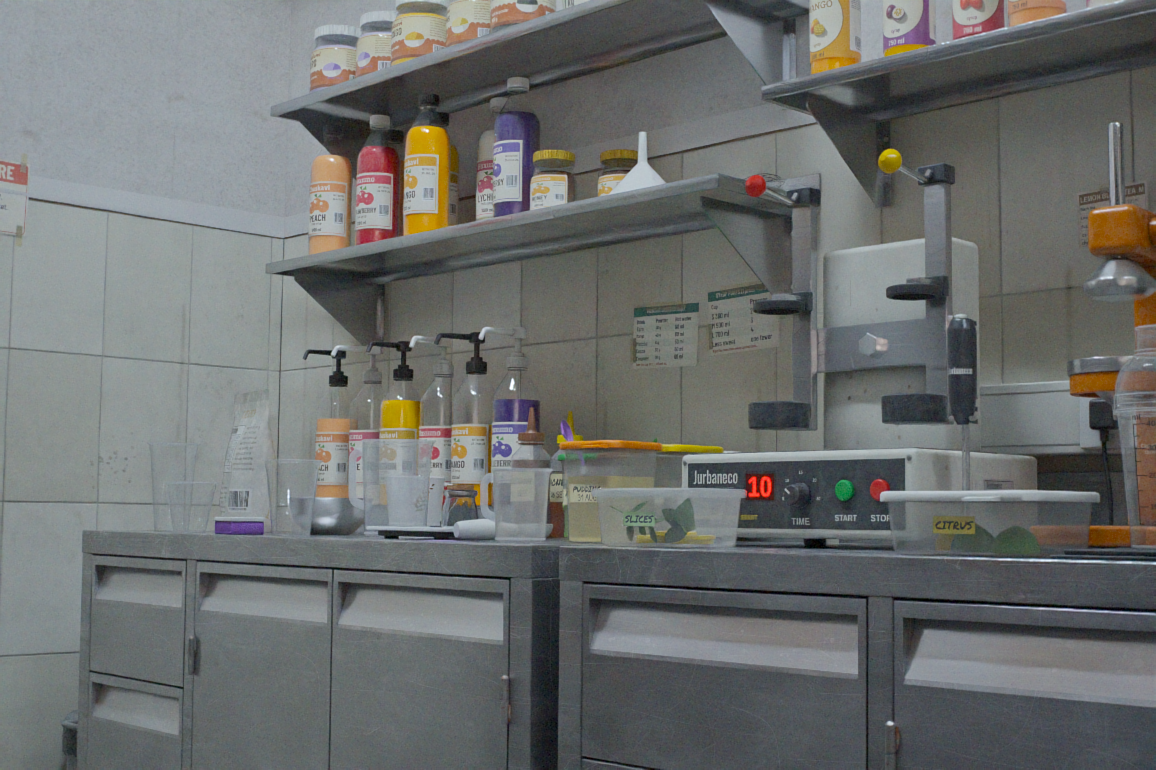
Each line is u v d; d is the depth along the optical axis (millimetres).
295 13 3464
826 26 2159
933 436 1938
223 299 3317
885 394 1858
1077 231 2050
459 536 2117
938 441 1932
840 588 1558
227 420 3309
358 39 2978
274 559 2291
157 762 2503
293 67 3454
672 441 2553
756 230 2340
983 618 1439
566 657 1838
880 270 2012
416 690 2031
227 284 3326
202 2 3315
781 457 1864
